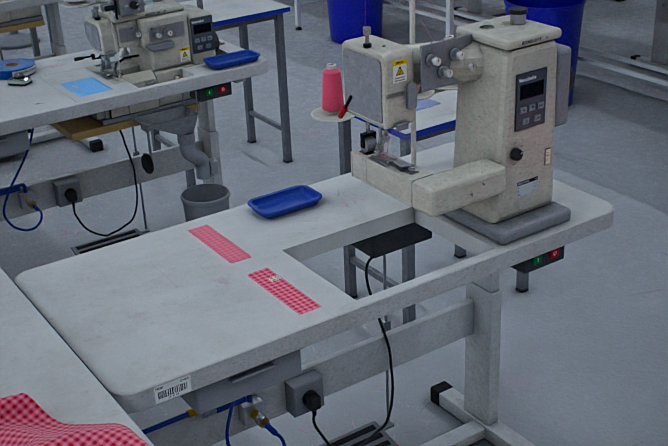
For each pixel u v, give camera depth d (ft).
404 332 8.429
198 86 10.889
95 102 10.303
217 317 6.373
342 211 7.687
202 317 6.381
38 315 6.228
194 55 11.355
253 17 14.004
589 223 7.391
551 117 7.079
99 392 5.466
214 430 7.650
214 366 5.924
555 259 7.470
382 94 6.701
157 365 5.917
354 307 6.410
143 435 5.113
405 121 6.830
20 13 15.031
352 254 11.317
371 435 8.320
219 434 7.690
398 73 6.684
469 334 8.886
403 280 10.495
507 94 6.781
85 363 5.971
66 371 5.662
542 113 6.999
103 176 11.944
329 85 7.529
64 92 10.578
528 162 7.102
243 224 7.559
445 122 9.880
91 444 4.791
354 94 6.959
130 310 6.498
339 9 20.472
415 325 8.474
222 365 5.954
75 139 10.786
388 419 8.370
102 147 16.018
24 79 10.849
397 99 6.754
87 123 11.029
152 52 11.044
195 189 12.127
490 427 9.091
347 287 11.497
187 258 7.108
